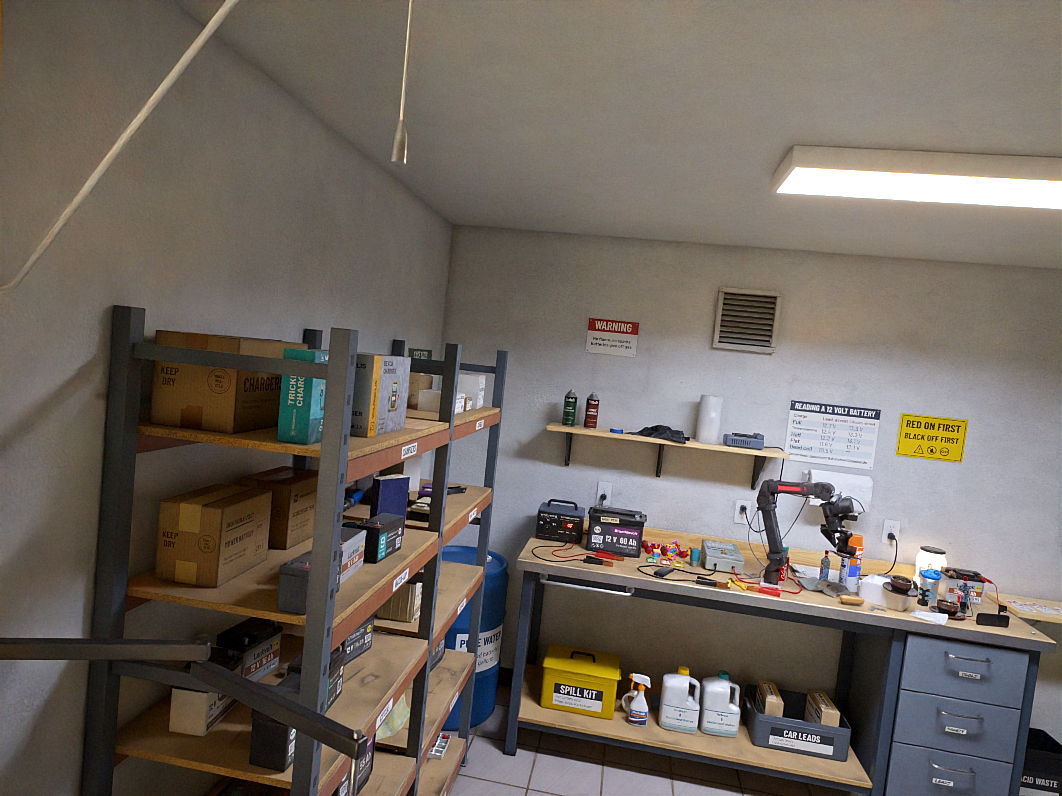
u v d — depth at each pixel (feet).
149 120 4.453
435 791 8.231
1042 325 10.182
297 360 4.204
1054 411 10.215
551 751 9.995
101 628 4.431
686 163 6.852
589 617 11.506
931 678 8.771
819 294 10.659
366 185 7.892
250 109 5.520
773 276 10.755
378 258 8.488
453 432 6.747
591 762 9.828
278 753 4.495
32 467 3.875
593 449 11.351
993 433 10.362
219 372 4.497
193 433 4.405
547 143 6.677
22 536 3.863
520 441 11.544
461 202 9.737
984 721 8.696
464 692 9.375
